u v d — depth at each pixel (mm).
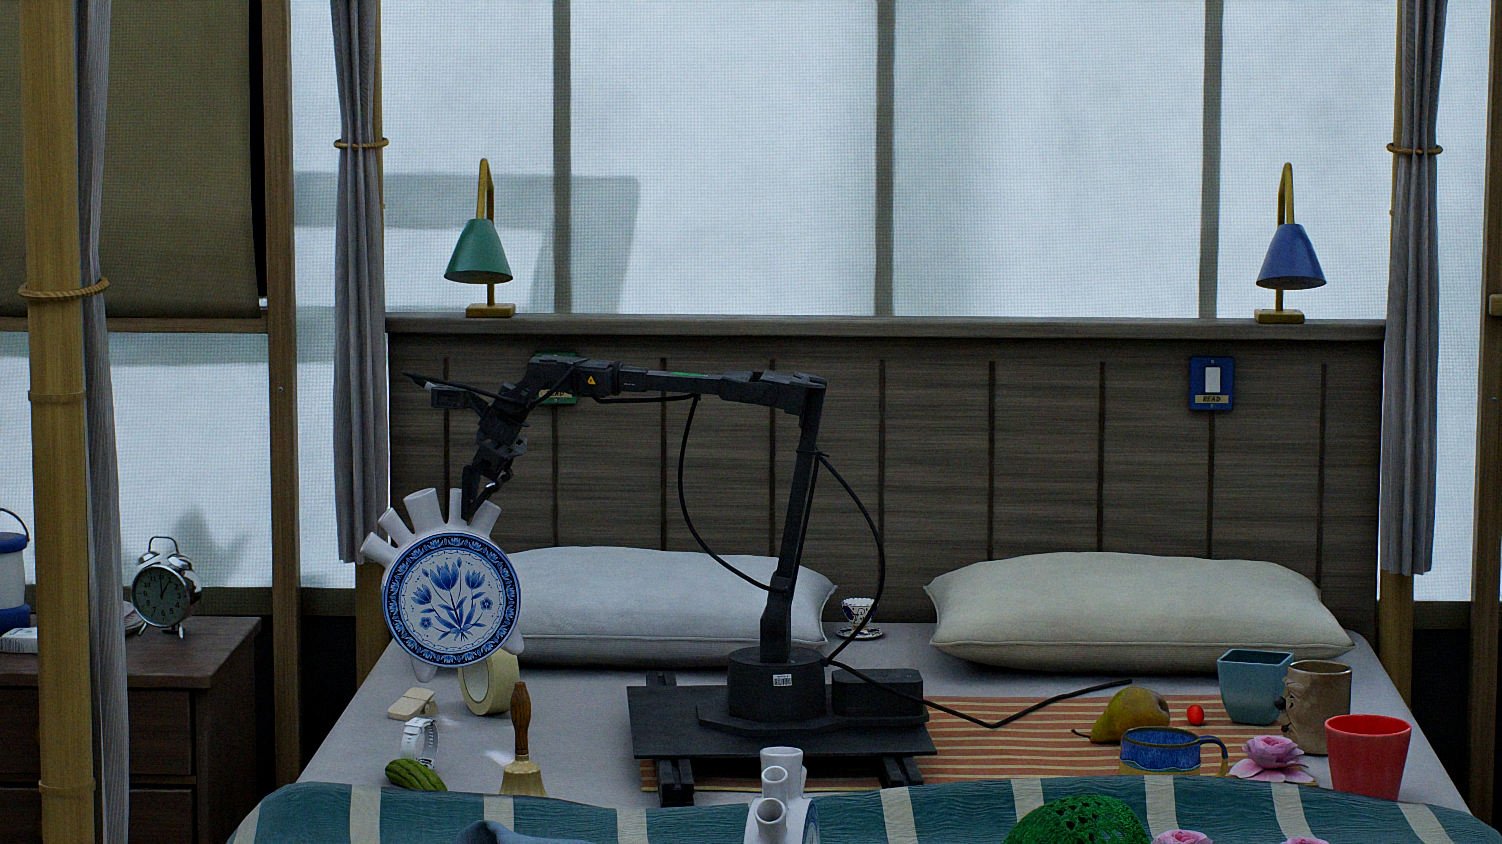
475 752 4642
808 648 5044
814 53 5471
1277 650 5022
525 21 5490
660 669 5125
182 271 5489
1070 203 5496
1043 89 5472
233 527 5628
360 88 5299
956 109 5476
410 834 4217
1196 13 5434
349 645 5647
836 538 5479
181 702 5106
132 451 5611
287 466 5551
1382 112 5444
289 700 5608
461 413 5477
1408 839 4214
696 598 5075
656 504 5484
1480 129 5440
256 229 5552
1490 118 5389
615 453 5475
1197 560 5246
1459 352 5494
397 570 4600
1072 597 5064
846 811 4236
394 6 5489
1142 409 5425
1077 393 5427
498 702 4814
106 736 3578
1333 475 5426
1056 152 5485
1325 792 4312
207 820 5148
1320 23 5432
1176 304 5499
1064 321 5381
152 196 5465
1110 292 5510
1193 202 5472
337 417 5390
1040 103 5475
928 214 5502
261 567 5639
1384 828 4255
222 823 5249
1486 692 5513
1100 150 5479
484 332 5416
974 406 5437
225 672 5261
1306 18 5432
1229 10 5431
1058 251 5510
